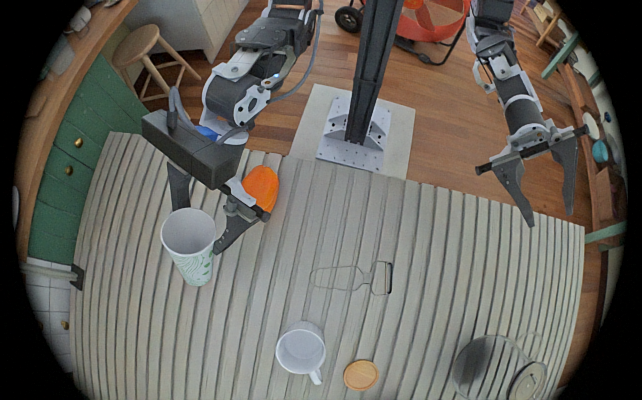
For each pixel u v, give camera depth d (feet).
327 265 1.765
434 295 1.706
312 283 1.773
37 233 1.529
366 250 1.789
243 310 1.685
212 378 1.545
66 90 1.564
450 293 1.706
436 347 1.608
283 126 4.680
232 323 1.660
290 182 1.905
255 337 1.638
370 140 2.703
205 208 1.858
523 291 1.683
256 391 1.532
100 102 2.247
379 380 1.557
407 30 4.933
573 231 1.796
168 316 1.654
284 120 4.711
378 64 1.720
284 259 1.774
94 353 1.509
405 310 1.684
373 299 1.707
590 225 4.193
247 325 1.659
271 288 1.763
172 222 1.183
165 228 1.134
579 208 4.306
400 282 1.733
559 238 1.784
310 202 1.910
